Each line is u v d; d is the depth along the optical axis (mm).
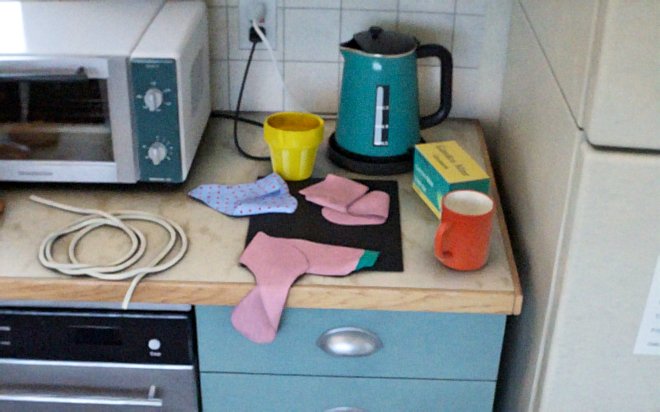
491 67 1877
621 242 1277
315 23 1826
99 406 1603
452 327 1512
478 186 1567
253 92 1913
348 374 1569
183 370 1554
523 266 1621
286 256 1490
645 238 1272
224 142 1820
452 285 1454
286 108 1933
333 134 1809
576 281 1315
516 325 1672
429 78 1890
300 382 1581
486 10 1807
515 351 1674
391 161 1725
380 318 1504
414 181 1683
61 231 1533
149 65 1511
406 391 1589
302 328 1517
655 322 1352
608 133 1184
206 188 1658
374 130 1691
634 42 1111
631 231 1266
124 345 1522
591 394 1432
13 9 1702
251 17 1784
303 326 1515
